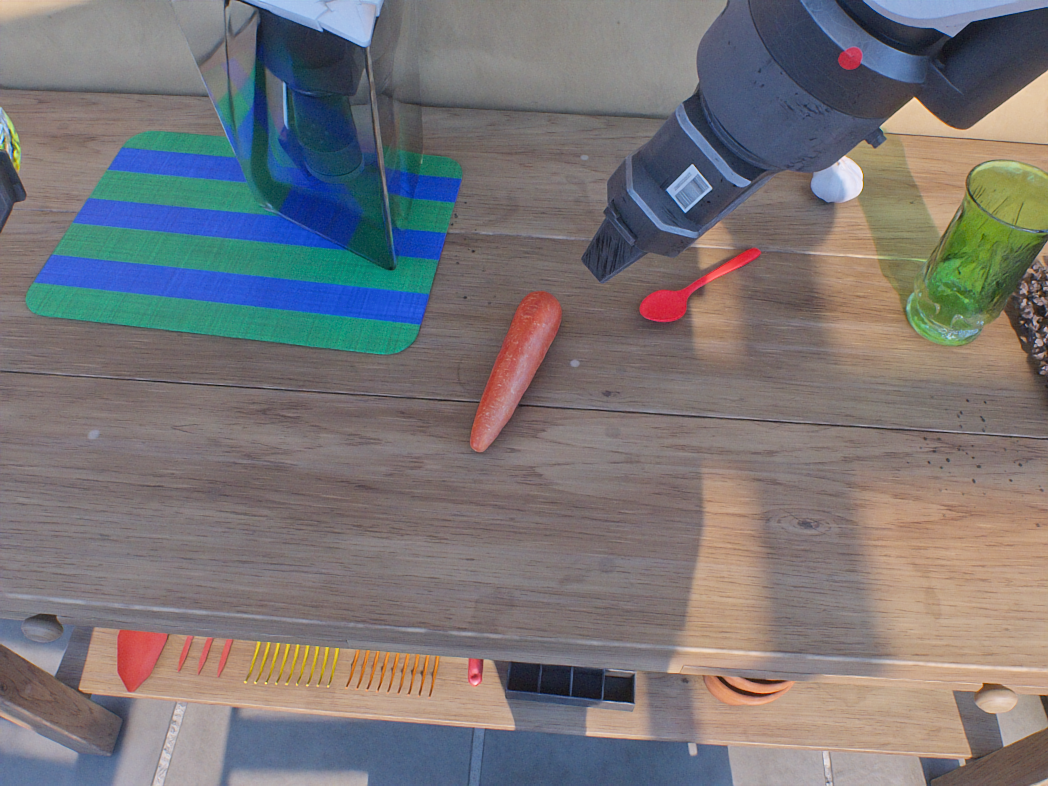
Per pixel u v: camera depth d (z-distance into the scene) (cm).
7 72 92.2
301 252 77.5
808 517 62.5
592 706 118.7
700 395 68.9
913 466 65.2
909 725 118.2
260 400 68.0
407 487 63.5
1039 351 70.6
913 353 71.8
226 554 60.1
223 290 74.7
